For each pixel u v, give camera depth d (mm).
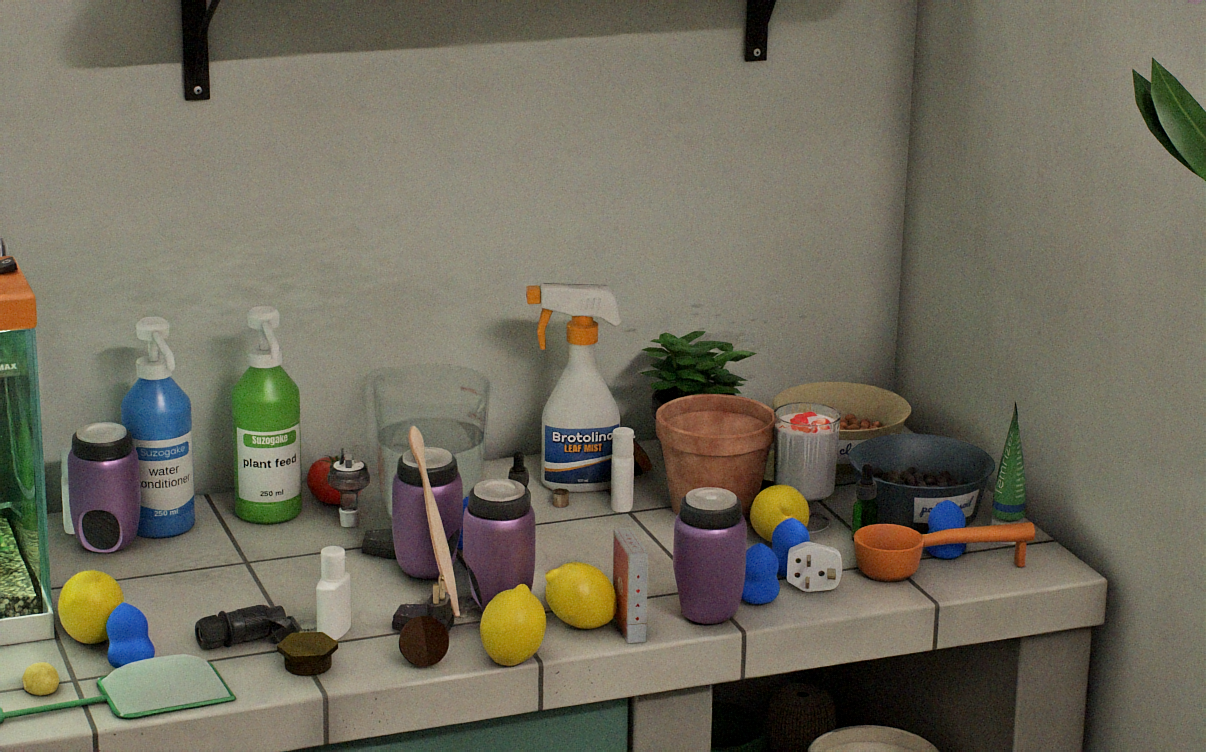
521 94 2749
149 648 2358
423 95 2711
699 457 2661
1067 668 2638
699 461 2663
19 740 2246
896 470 2791
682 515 2445
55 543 2630
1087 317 2607
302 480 2807
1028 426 2742
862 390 2930
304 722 2332
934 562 2623
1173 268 2453
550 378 2870
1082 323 2617
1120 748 2638
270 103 2657
